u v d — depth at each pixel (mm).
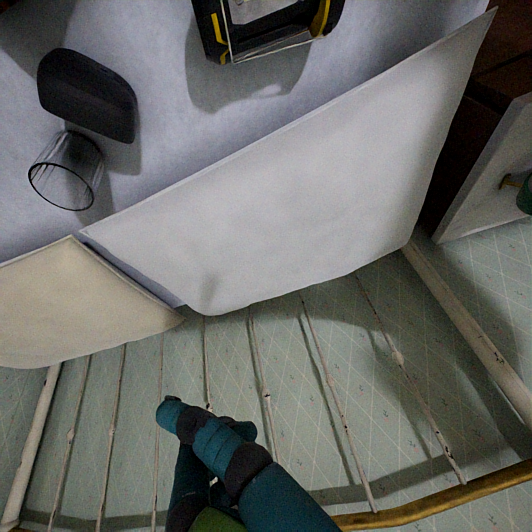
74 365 931
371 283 687
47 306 437
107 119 244
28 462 722
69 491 689
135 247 372
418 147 297
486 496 424
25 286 407
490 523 408
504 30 478
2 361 609
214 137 344
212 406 619
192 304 549
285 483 81
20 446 768
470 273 611
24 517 697
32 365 665
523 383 435
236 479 85
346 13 258
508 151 419
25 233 428
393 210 377
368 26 270
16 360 616
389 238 432
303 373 630
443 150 544
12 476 728
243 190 316
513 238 617
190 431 105
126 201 407
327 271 478
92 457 716
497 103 411
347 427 499
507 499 415
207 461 96
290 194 317
